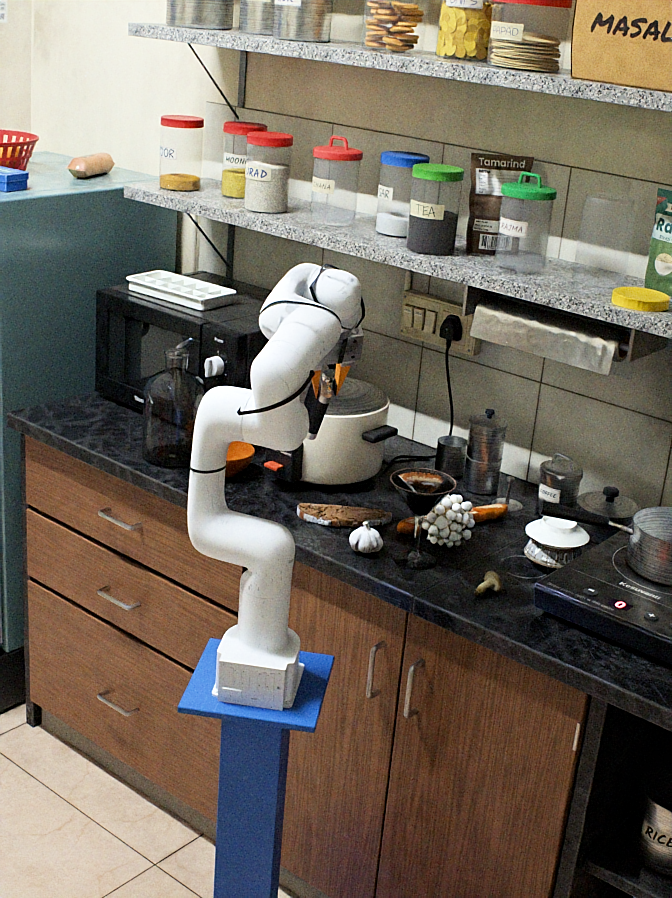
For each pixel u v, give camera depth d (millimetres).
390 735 2192
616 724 1948
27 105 4625
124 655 2660
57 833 2645
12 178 2687
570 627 1988
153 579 2531
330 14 2433
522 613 2020
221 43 2481
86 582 2688
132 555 2558
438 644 2069
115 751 2771
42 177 2897
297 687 1959
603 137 2283
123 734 2734
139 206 2917
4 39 4460
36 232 2703
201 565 2421
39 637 2865
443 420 2666
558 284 2177
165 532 2470
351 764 2275
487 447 2436
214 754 2536
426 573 2129
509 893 2094
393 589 2072
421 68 2188
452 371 2621
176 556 2465
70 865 2553
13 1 4440
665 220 2153
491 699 2021
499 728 2024
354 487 2460
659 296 2079
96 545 2634
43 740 2958
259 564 1862
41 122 3332
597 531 2284
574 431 2460
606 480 2438
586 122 2298
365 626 2169
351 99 2639
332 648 2236
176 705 2581
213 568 2399
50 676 2874
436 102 2502
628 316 2039
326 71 2665
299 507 2312
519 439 2550
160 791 2754
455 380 2621
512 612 2021
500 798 2058
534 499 2476
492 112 2424
